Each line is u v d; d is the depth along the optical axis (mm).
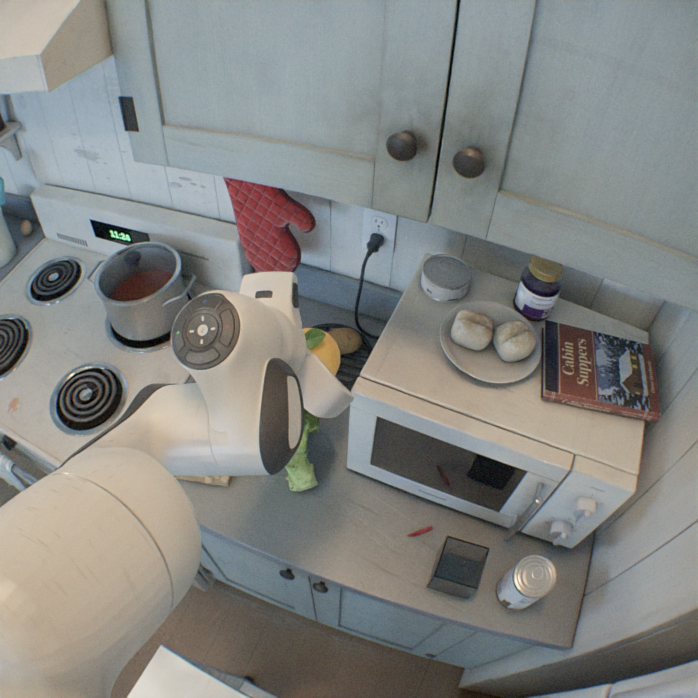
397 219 1028
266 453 466
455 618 795
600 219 527
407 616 1059
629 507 777
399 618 1101
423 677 1461
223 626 1555
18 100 1120
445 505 920
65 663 165
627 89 408
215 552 1259
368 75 508
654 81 388
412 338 839
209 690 689
